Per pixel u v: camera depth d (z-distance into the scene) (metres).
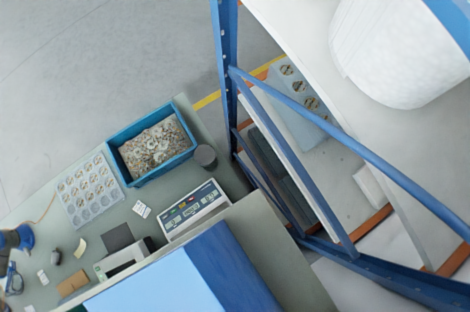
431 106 0.370
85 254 0.988
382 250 0.604
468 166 0.352
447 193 0.344
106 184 1.035
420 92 0.301
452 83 0.267
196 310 0.099
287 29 0.390
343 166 0.807
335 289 0.579
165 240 1.005
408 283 0.388
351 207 0.785
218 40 0.531
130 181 0.996
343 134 0.345
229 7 0.473
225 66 0.691
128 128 0.970
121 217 1.019
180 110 1.099
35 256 0.978
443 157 0.355
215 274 0.126
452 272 0.321
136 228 1.012
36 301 0.937
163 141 1.021
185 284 0.101
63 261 0.979
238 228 0.414
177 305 0.100
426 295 0.291
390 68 0.291
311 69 0.377
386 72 0.302
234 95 0.871
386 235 0.668
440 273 0.322
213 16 0.466
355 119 0.364
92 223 1.013
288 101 0.444
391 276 0.449
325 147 0.818
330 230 0.772
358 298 0.476
